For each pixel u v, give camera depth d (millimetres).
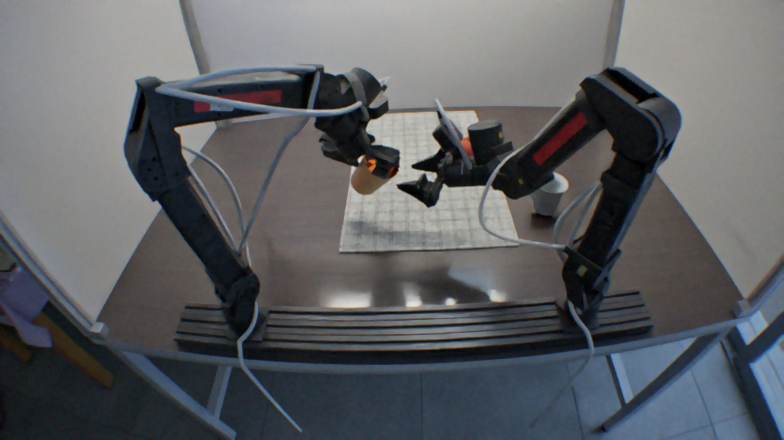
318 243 832
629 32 971
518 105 1277
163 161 368
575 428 1122
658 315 596
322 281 748
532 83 1216
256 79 438
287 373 1414
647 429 1050
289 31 1125
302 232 862
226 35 1126
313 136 1205
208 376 1402
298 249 822
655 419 1070
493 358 588
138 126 401
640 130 338
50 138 572
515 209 866
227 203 970
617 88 355
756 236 548
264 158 1129
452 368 607
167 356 674
